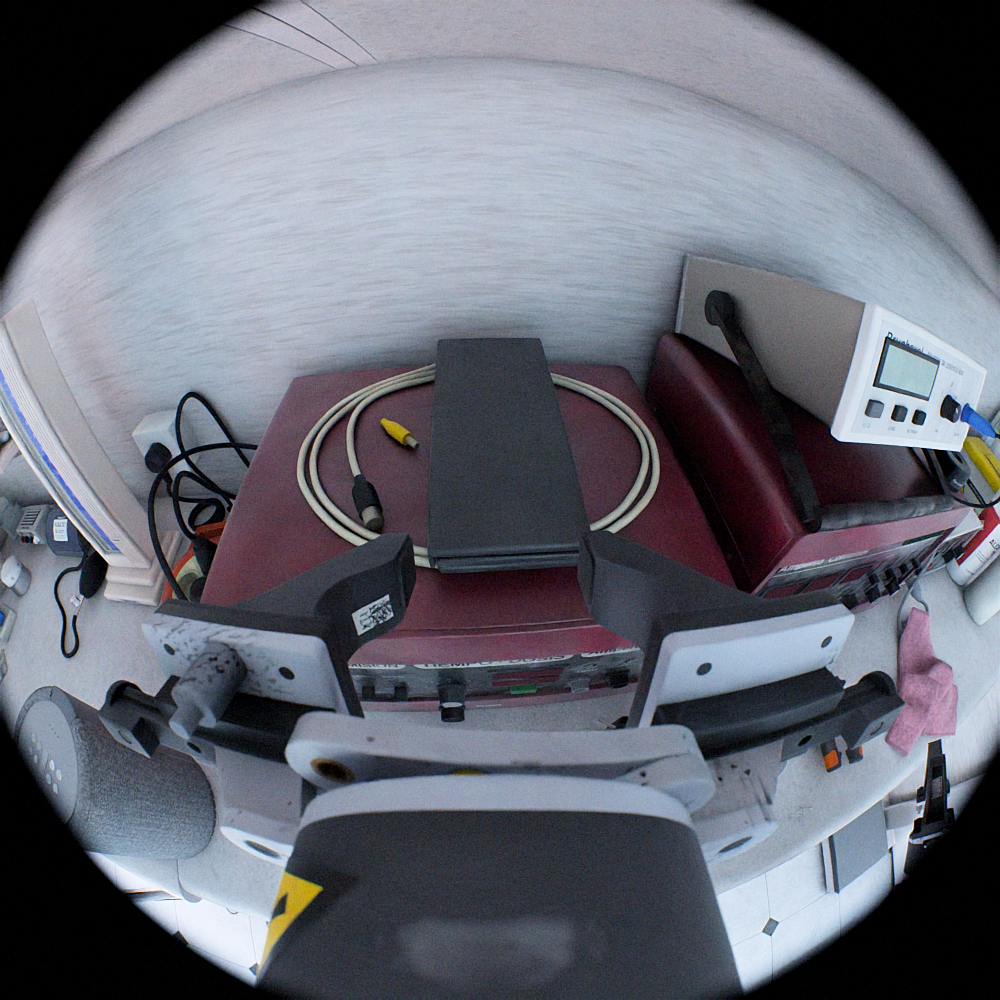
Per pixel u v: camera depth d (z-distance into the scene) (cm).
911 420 19.4
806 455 28.0
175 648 5.6
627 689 36.9
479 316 40.4
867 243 31.2
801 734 5.4
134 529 38.4
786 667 6.0
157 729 5.2
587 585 12.0
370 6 8.1
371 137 24.9
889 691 5.4
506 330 42.0
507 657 25.2
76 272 23.6
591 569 11.5
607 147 27.3
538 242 34.7
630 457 32.5
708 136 25.4
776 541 24.9
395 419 34.4
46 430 22.4
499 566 23.5
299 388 37.7
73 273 23.4
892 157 12.7
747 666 5.9
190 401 42.1
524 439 27.3
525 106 24.2
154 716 5.3
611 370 41.7
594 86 22.5
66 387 24.7
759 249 34.6
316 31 9.6
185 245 27.7
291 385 38.2
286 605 8.3
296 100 20.2
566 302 39.9
